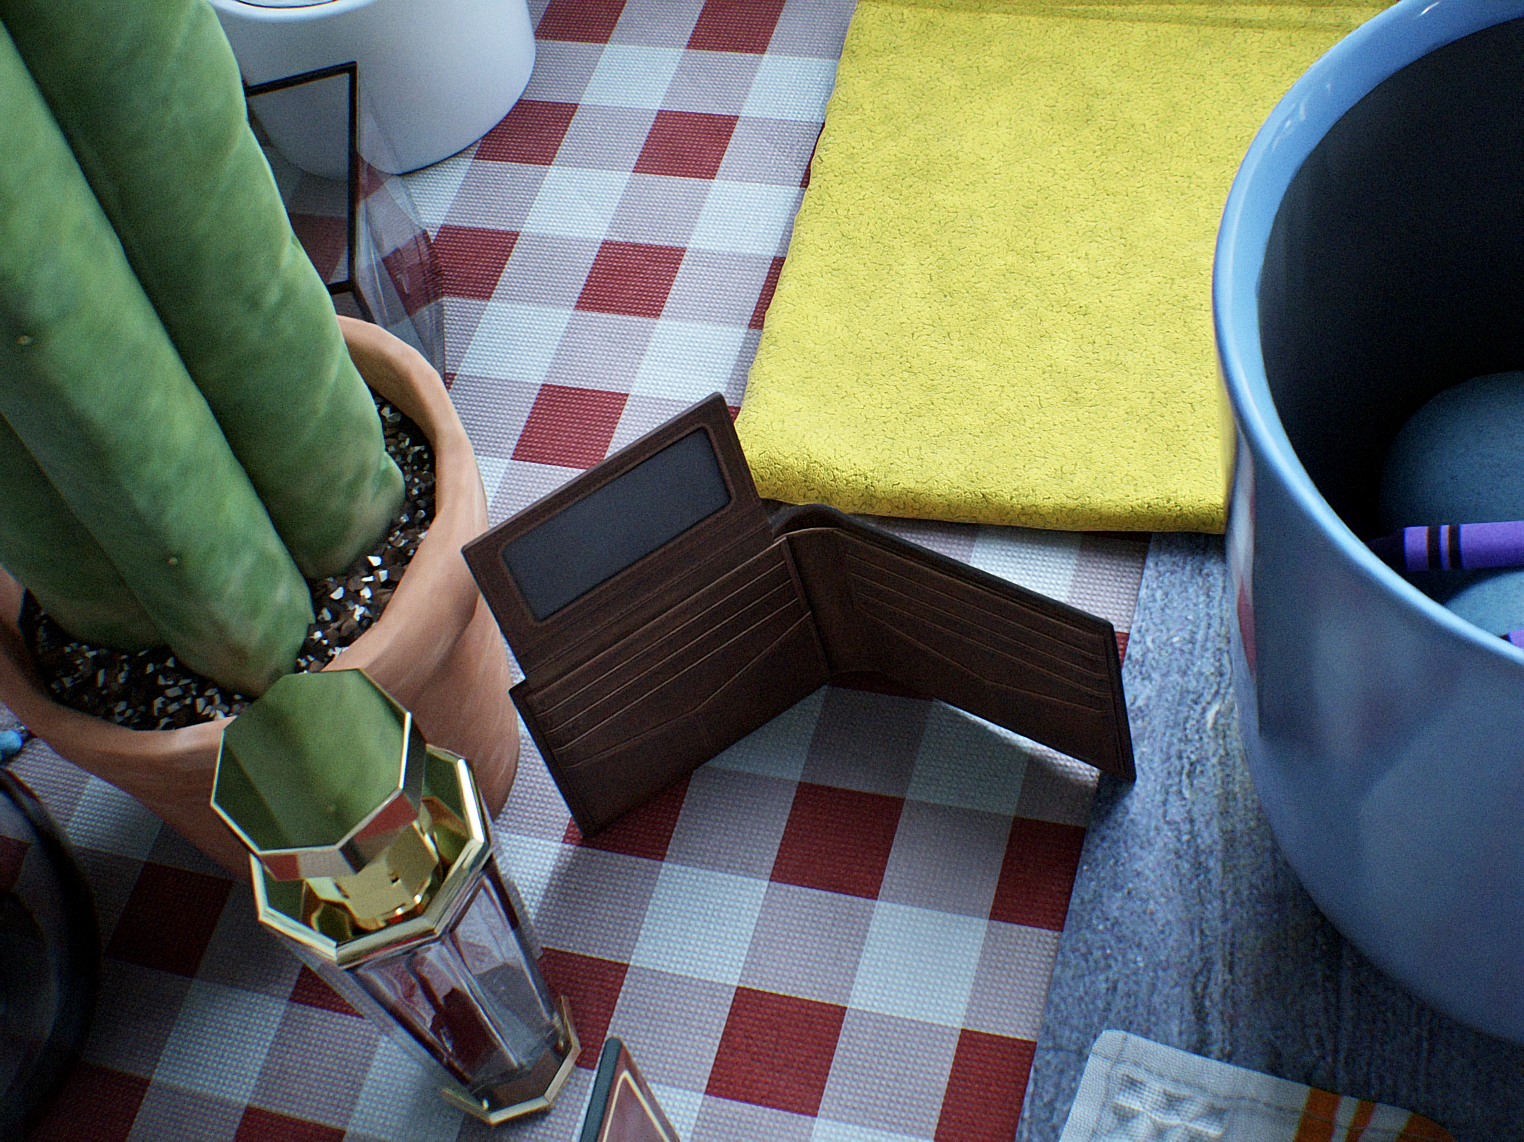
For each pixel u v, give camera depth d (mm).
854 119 619
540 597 450
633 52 664
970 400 554
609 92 655
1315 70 385
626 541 455
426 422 462
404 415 476
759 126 637
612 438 575
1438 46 395
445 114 635
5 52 326
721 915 489
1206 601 516
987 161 602
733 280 602
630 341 595
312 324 411
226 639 418
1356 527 481
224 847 468
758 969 480
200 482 396
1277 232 381
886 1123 455
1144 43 621
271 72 615
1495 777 334
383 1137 468
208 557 404
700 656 488
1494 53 402
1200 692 502
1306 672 362
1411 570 419
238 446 414
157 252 373
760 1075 465
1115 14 630
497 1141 464
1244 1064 448
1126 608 522
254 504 419
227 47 367
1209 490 521
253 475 421
